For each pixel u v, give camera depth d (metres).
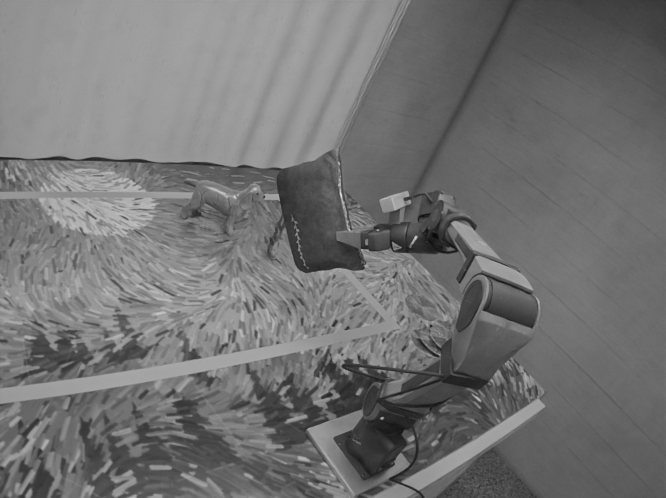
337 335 1.087
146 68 1.196
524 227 2.003
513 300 0.554
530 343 2.000
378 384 0.761
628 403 1.665
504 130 2.041
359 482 0.767
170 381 0.799
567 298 1.870
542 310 1.955
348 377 0.990
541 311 1.959
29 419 0.612
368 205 2.279
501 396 1.133
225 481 0.685
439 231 0.787
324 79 1.557
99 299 0.876
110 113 1.224
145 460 0.656
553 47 1.828
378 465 0.768
